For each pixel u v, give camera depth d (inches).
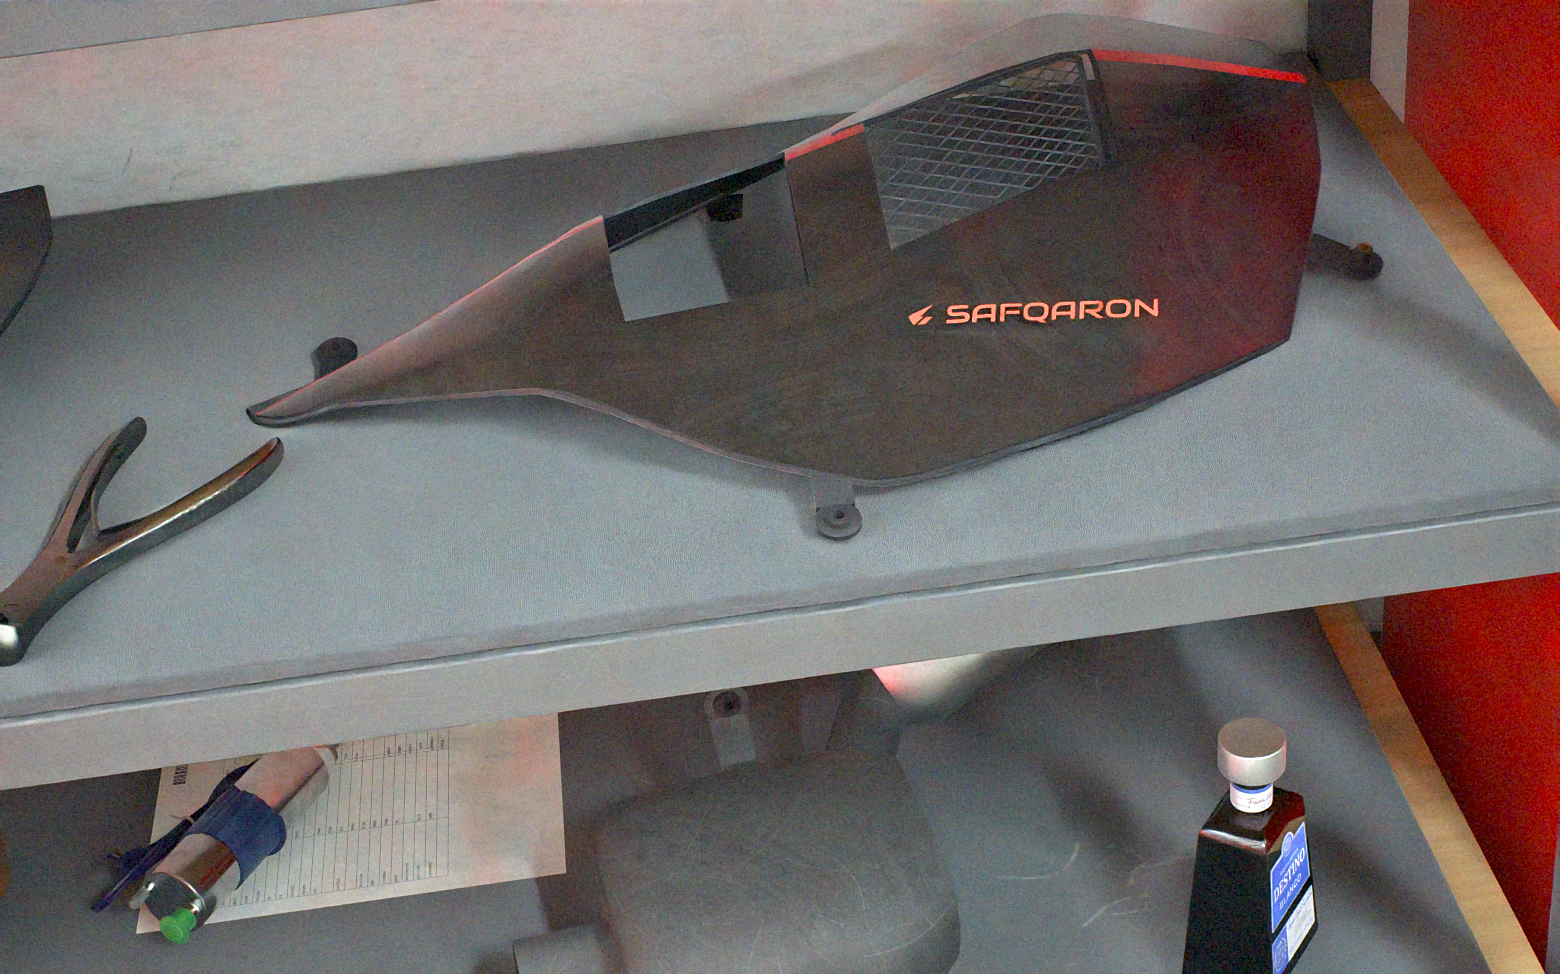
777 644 50.12
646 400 52.84
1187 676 73.61
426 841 70.87
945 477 52.48
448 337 55.56
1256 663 73.79
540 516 52.81
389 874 69.86
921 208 62.70
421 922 68.13
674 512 52.42
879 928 60.80
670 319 54.22
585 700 50.42
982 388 52.92
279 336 60.56
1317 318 56.31
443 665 49.65
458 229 64.35
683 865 62.73
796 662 50.40
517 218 64.53
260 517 53.90
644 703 75.17
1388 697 72.63
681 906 61.51
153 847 70.16
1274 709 71.95
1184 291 55.47
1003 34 63.35
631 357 53.59
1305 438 52.32
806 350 53.42
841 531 50.60
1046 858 67.73
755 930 60.66
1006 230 55.87
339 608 50.75
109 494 55.31
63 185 67.93
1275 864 60.68
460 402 57.08
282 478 55.13
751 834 63.41
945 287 54.66
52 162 67.54
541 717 75.06
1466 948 63.38
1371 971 63.06
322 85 67.10
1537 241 61.30
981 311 54.27
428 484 54.31
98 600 51.88
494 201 65.48
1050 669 74.54
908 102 59.72
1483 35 63.10
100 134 67.25
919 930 61.14
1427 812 68.41
